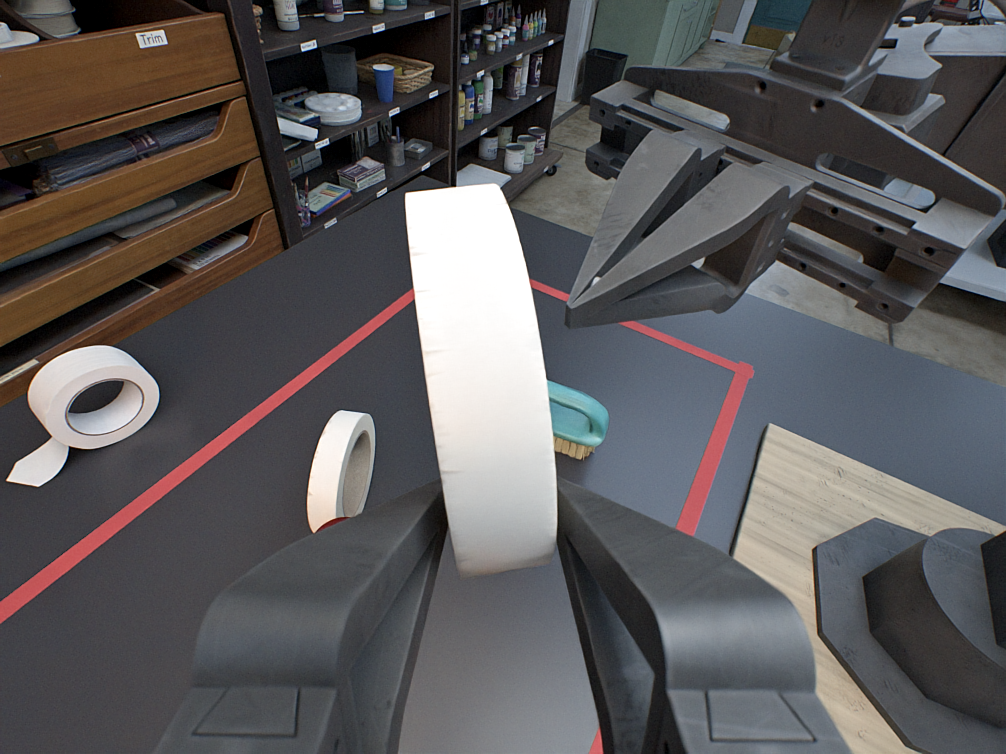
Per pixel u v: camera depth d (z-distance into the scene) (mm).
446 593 443
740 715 61
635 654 99
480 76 2236
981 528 518
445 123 2004
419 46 1862
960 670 367
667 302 179
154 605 418
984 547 406
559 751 370
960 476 580
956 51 210
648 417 606
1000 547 390
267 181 980
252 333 655
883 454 594
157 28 708
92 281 765
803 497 528
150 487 492
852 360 712
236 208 938
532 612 437
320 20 1443
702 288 183
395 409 585
